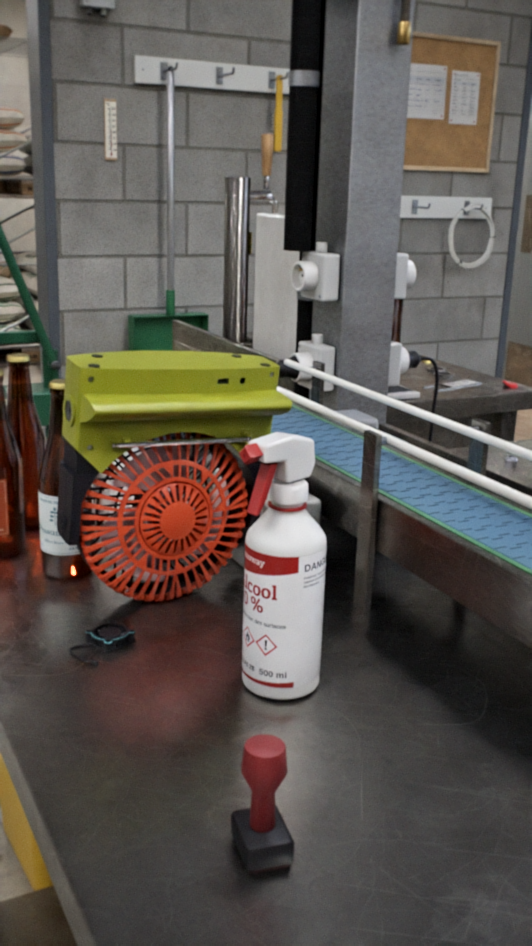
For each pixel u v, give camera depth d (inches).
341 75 57.36
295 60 57.03
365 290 60.42
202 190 143.15
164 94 136.60
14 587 41.95
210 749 30.55
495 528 36.30
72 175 133.89
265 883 24.82
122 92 133.85
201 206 143.78
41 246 137.17
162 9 133.20
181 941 22.86
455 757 30.53
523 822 27.52
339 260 59.56
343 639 38.14
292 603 32.31
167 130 134.72
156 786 28.62
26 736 30.94
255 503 31.39
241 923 23.47
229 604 40.94
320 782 29.05
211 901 24.15
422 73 154.08
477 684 35.03
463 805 28.19
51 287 136.65
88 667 35.37
